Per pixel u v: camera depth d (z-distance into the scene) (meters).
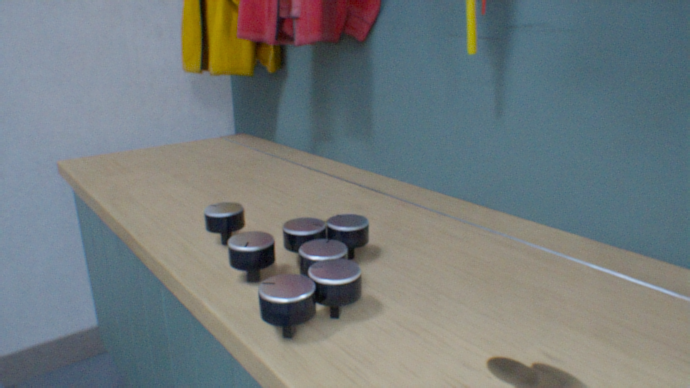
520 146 0.628
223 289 0.480
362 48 0.821
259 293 0.386
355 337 0.402
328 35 0.746
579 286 0.473
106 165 0.935
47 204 1.030
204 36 1.023
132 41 1.058
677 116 0.486
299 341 0.398
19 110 0.964
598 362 0.366
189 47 0.984
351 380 0.353
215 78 1.186
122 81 1.064
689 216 0.495
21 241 1.017
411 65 0.744
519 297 0.456
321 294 0.406
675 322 0.413
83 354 1.136
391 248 0.562
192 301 0.480
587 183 0.570
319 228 0.505
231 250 0.469
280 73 1.030
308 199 0.728
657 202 0.516
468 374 0.356
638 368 0.359
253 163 0.930
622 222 0.548
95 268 0.970
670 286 0.470
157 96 1.115
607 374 0.353
